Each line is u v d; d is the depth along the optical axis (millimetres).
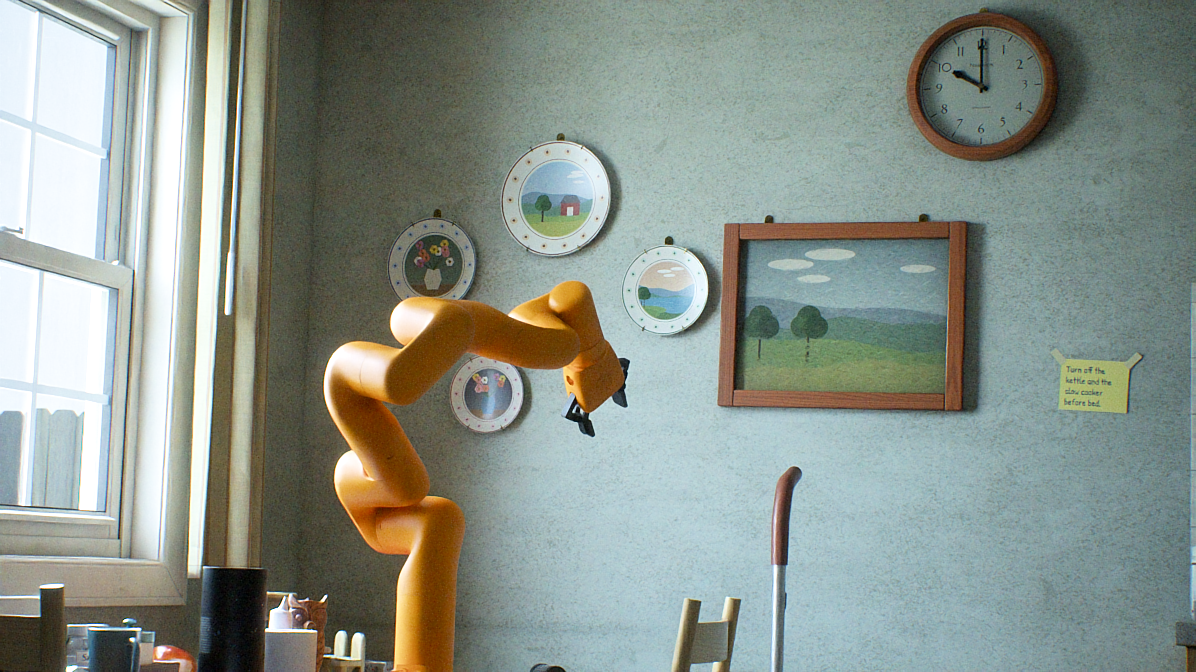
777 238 4202
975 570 4025
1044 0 4104
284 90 4438
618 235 4339
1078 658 3945
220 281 3997
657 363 4280
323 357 4529
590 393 3534
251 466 3940
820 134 4222
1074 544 3970
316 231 4568
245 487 3930
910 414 4100
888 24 4201
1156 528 3925
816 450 4153
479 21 4496
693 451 4235
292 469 4474
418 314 3189
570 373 3510
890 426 4110
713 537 4202
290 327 4465
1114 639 3927
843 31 4230
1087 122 4050
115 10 3905
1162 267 3974
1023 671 3975
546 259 4385
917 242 4126
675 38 4346
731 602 3545
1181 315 3953
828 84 4228
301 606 3471
